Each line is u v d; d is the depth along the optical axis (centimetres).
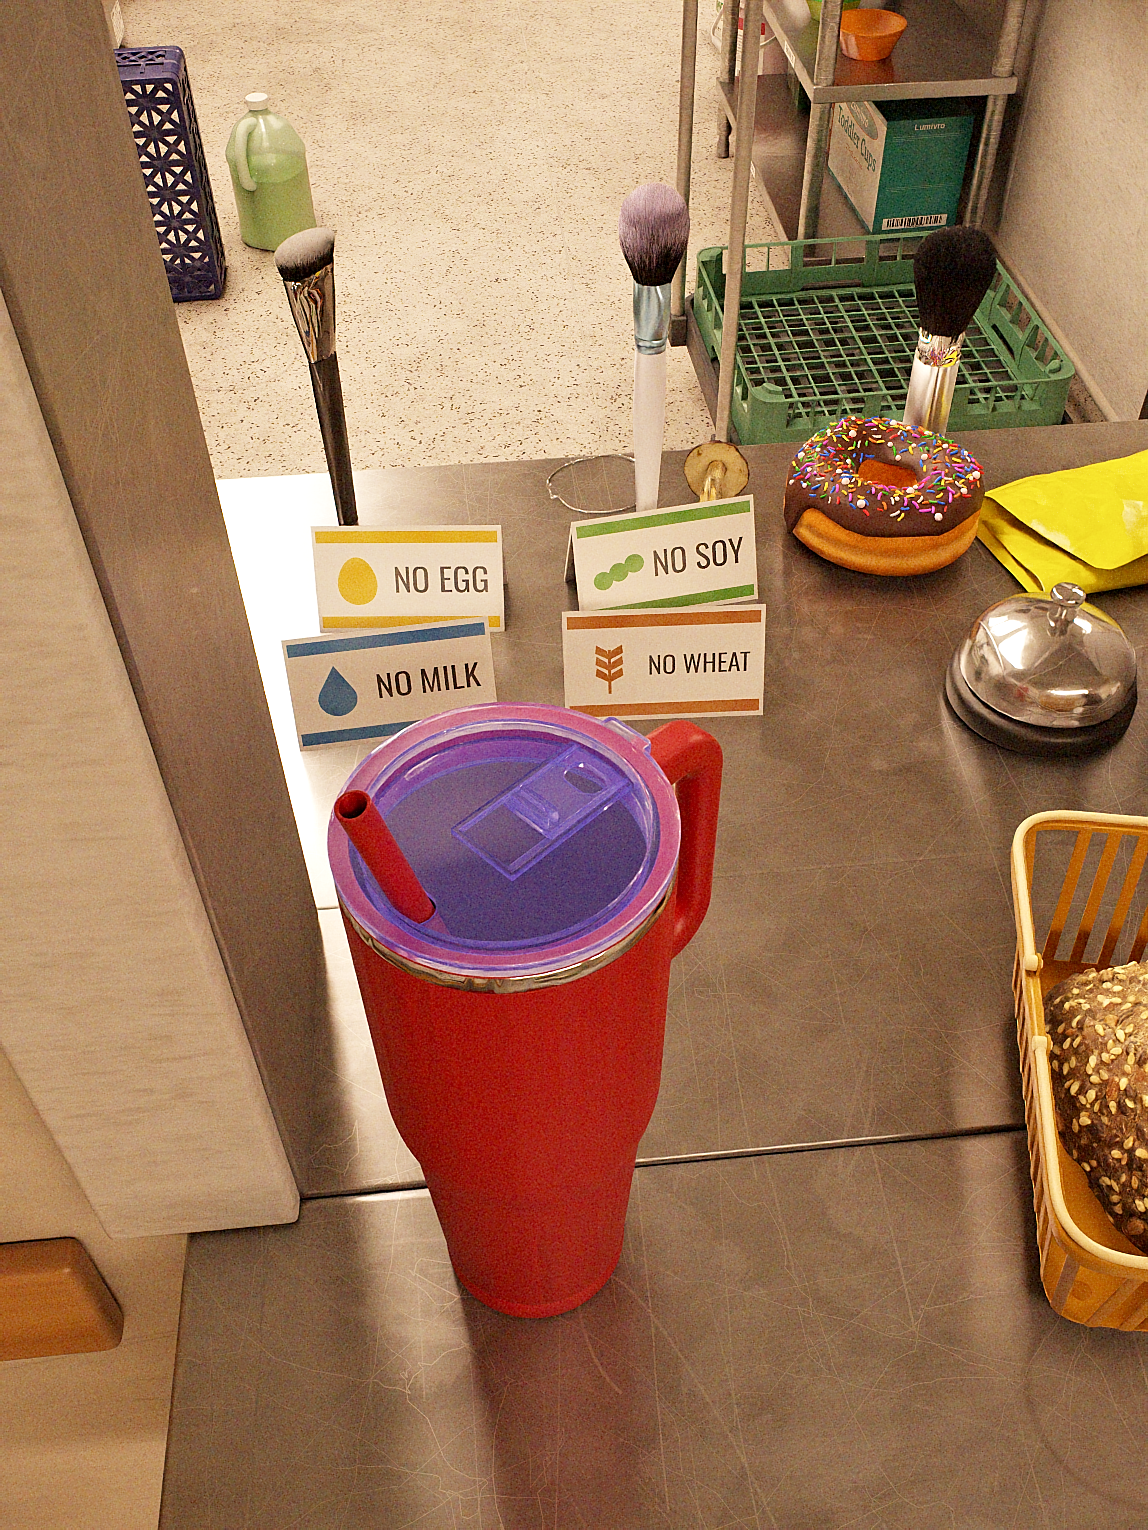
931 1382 44.3
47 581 27.9
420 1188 49.4
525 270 288.7
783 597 71.4
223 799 39.6
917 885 58.3
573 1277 43.8
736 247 192.0
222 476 238.6
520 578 72.6
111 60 33.1
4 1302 49.6
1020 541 73.2
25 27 26.4
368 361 264.2
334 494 74.1
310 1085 51.7
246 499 77.7
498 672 67.6
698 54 371.1
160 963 37.0
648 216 62.2
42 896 34.6
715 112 344.3
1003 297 232.9
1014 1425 43.4
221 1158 44.4
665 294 65.4
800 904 57.6
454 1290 46.5
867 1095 51.5
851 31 245.3
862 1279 46.7
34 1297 49.6
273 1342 45.4
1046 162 238.4
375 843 28.7
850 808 61.3
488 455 242.2
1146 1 200.5
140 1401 61.2
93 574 28.9
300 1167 47.9
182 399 38.3
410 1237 47.8
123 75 251.1
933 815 61.0
